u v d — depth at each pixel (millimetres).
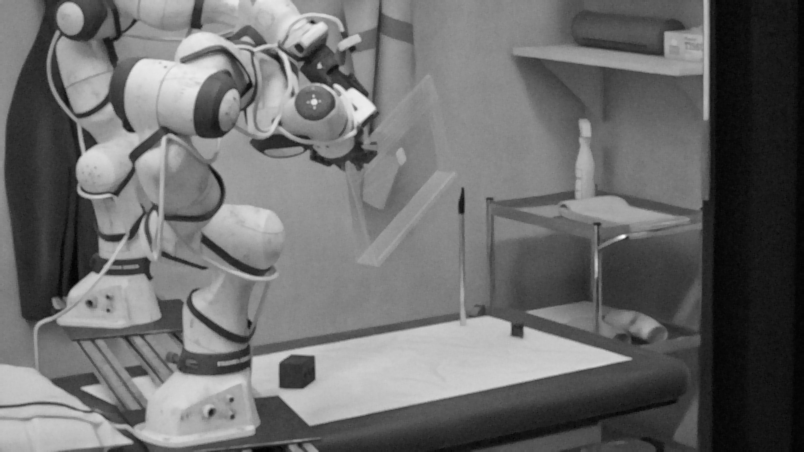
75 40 4115
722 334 3082
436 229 5547
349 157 3659
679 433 5560
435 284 5571
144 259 4239
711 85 2956
